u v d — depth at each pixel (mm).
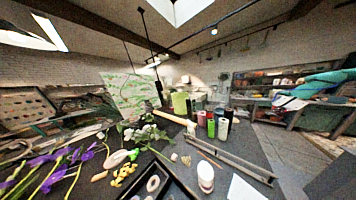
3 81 1345
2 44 1317
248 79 1795
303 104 370
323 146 994
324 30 1084
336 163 464
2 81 1340
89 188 308
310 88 352
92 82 2220
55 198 286
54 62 1717
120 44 1731
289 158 883
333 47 1091
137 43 1512
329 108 993
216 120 694
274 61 1461
